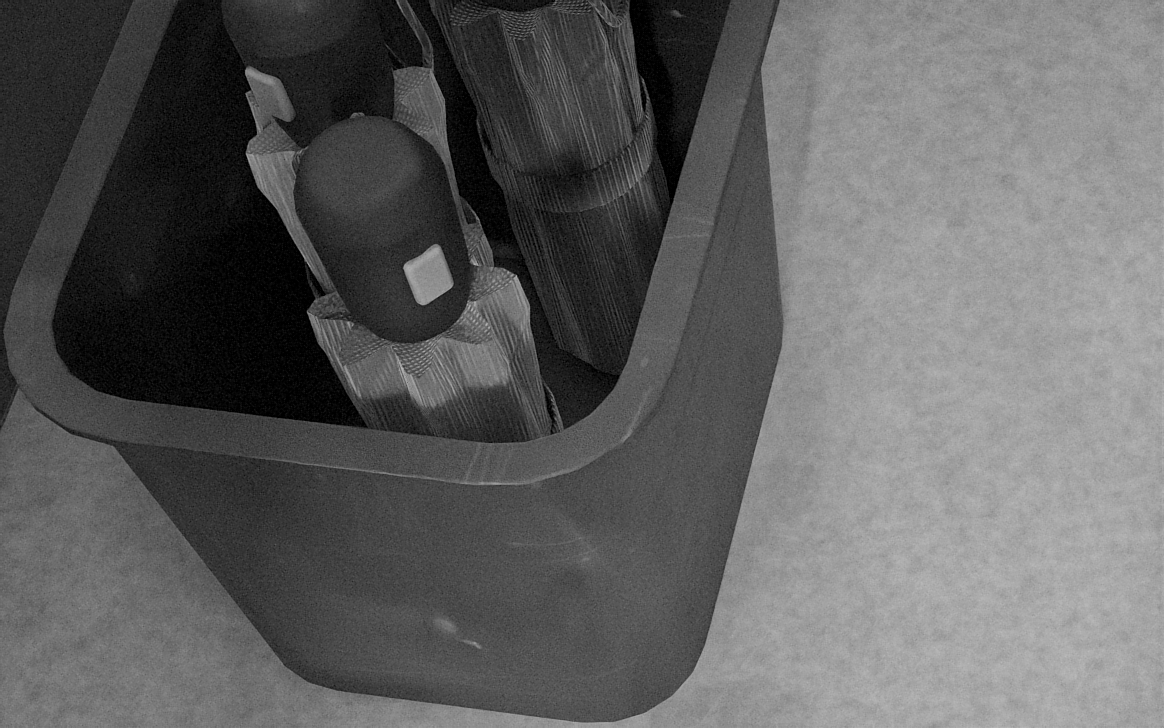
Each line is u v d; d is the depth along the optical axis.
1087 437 1.015
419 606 0.895
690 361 0.877
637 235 0.966
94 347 0.848
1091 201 1.066
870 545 0.996
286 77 0.804
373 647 0.930
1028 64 1.099
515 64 0.878
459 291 0.800
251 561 0.885
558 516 0.829
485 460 0.791
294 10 0.789
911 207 1.068
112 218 0.852
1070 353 1.033
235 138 0.925
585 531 0.842
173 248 0.891
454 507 0.828
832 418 1.023
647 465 0.845
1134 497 1.002
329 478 0.824
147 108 0.866
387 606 0.899
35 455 1.027
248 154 0.841
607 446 0.792
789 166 1.079
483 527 0.837
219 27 0.907
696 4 0.934
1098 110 1.087
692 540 0.923
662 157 1.004
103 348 0.854
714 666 0.975
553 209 0.931
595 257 0.962
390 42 0.975
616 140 0.920
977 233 1.061
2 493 1.020
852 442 1.018
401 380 0.816
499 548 0.848
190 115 0.893
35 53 1.026
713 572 0.968
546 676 0.929
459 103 0.997
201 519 0.864
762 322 0.987
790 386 1.030
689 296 0.816
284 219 0.864
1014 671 0.970
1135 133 1.081
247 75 0.807
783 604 0.986
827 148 1.083
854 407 1.025
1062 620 0.979
